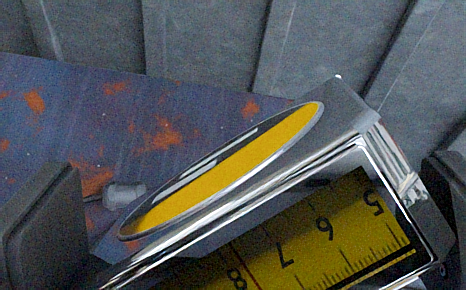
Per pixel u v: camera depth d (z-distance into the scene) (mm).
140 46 949
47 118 459
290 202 100
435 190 118
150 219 125
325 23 834
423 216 102
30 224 100
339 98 125
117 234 132
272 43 858
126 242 121
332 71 929
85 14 899
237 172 116
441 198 114
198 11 853
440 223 104
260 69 919
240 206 103
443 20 792
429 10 752
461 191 105
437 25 803
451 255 109
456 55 850
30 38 977
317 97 142
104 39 947
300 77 956
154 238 110
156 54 926
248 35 883
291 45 888
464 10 770
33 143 446
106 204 407
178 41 922
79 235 129
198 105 476
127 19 894
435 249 101
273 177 102
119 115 465
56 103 467
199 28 886
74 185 126
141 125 462
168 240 106
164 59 940
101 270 112
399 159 102
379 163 99
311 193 100
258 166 111
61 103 467
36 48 1000
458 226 105
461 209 104
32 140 447
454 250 108
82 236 131
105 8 879
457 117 986
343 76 936
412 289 1223
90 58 1001
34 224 102
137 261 107
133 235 121
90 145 449
